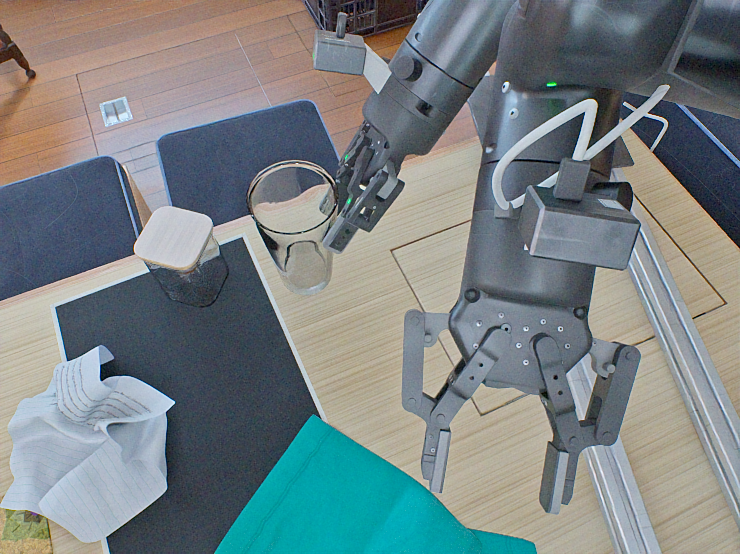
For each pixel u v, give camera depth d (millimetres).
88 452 564
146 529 531
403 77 463
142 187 1671
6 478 558
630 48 244
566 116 244
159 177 1689
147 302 648
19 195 1112
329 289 661
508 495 549
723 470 548
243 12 2066
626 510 515
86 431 566
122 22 2040
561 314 330
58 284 699
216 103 1839
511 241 311
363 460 558
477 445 572
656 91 263
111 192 1115
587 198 264
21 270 1022
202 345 622
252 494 546
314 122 1206
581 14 235
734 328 635
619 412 327
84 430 566
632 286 662
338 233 536
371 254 684
